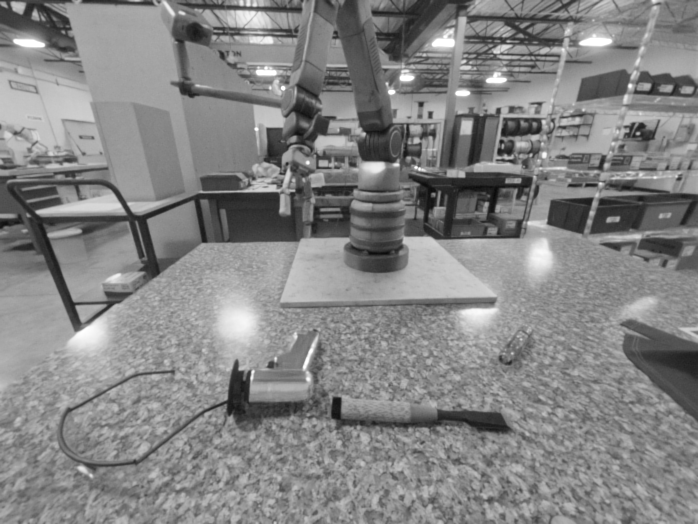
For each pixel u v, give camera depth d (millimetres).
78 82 10606
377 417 392
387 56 7724
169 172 1870
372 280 796
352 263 867
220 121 2975
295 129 508
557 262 971
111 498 315
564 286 802
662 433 387
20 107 8490
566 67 10422
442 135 5908
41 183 1272
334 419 398
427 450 366
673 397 441
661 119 7603
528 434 386
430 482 330
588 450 366
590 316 658
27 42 7241
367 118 739
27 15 6388
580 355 534
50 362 515
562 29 7718
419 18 6085
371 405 397
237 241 1682
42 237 1451
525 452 363
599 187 1583
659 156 1754
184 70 729
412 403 406
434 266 891
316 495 318
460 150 5546
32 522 295
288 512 303
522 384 468
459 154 5572
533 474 339
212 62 2801
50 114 9443
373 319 646
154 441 376
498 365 509
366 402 401
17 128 3881
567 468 345
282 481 331
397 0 6631
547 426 397
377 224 813
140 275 1770
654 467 346
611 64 8836
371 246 835
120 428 394
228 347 555
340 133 5549
